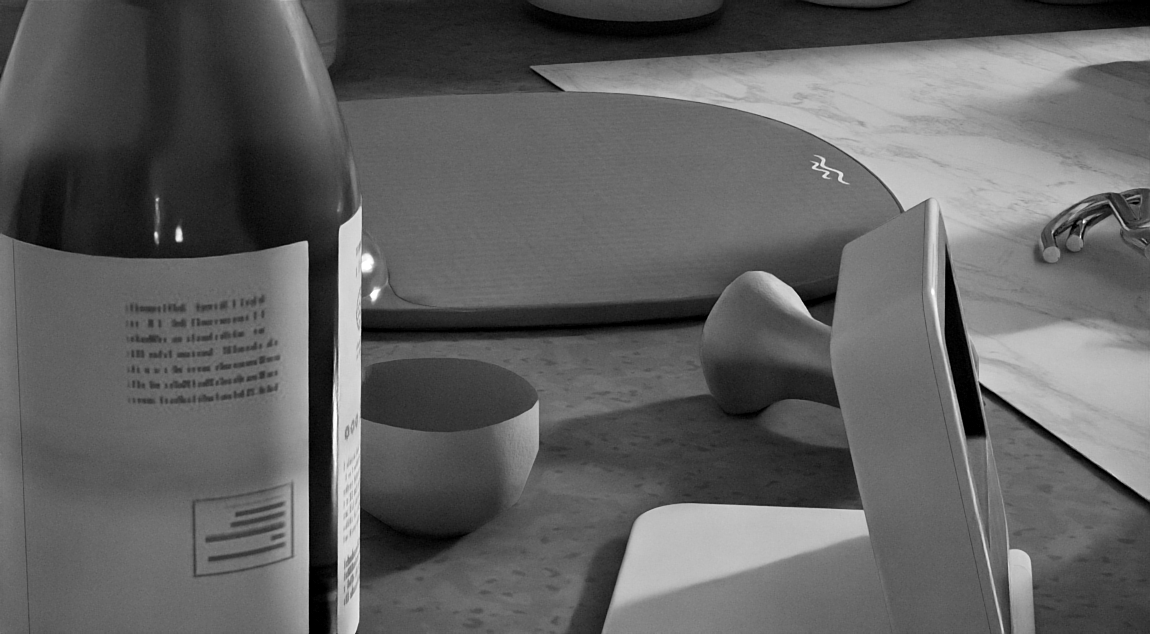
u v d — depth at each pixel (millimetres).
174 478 422
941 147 803
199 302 413
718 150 770
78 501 426
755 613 482
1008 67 902
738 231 697
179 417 419
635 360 621
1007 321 653
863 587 491
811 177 746
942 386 436
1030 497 551
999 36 945
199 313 414
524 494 544
